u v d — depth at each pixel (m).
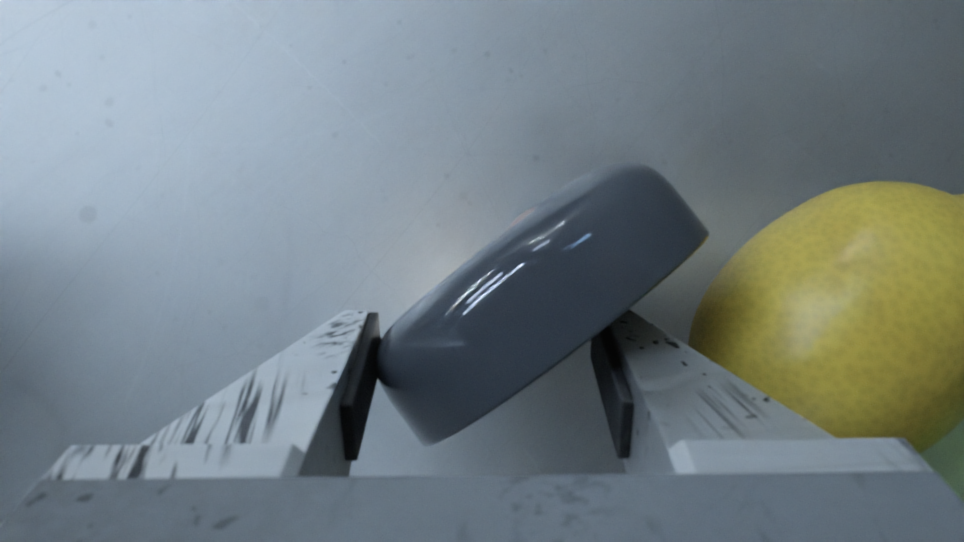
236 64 0.174
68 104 0.172
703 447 0.085
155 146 0.173
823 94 0.180
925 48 0.181
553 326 0.110
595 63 0.178
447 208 0.176
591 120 0.177
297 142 0.175
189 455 0.084
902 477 0.066
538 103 0.177
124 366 0.172
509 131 0.177
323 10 0.175
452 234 0.176
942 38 0.181
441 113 0.176
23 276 0.171
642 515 0.062
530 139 0.177
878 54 0.181
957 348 0.125
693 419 0.098
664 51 0.178
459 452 0.175
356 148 0.175
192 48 0.174
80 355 0.172
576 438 0.176
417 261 0.175
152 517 0.062
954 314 0.124
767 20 0.180
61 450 0.171
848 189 0.144
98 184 0.172
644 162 0.178
